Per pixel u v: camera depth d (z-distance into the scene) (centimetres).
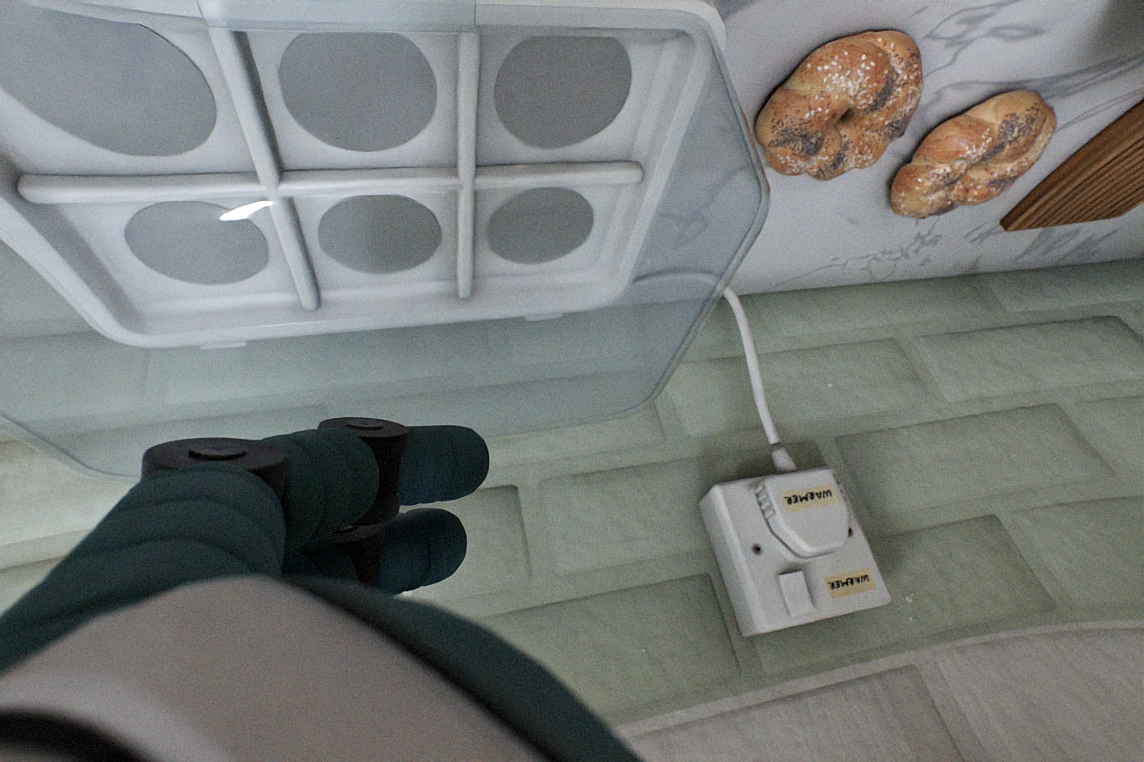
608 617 36.8
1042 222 48.5
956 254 52.8
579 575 38.1
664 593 38.1
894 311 53.4
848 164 36.0
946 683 38.1
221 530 5.3
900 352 51.1
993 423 48.6
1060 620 41.3
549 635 35.8
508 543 38.2
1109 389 52.5
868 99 31.6
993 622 40.5
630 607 37.3
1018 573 42.3
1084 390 52.1
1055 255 56.7
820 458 44.7
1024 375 51.7
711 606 38.1
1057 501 46.0
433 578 11.4
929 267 53.8
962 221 48.6
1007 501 45.4
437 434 10.5
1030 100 36.2
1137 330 56.5
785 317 51.2
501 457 41.1
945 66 34.6
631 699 34.7
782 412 46.3
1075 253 57.2
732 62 31.4
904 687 37.3
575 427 43.1
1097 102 40.3
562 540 38.8
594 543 39.0
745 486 38.5
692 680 35.7
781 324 50.9
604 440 42.8
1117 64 38.0
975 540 43.1
